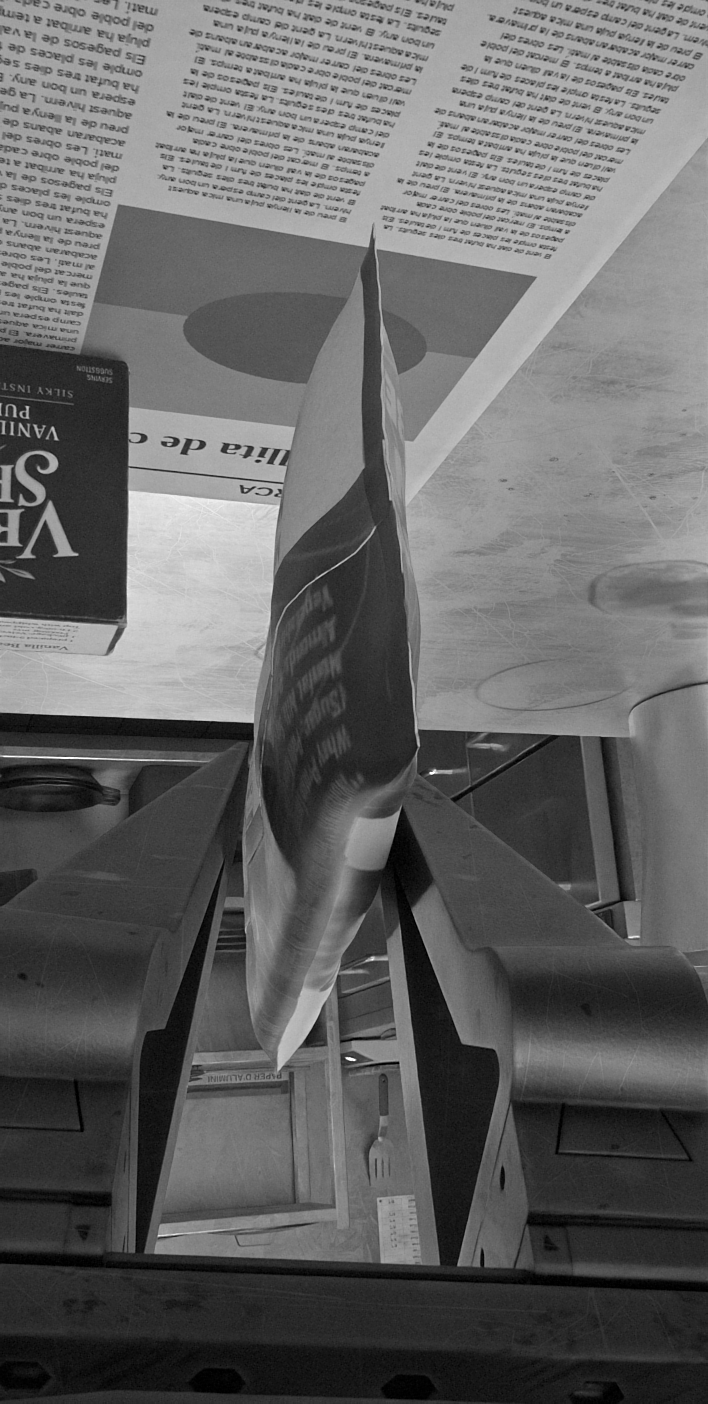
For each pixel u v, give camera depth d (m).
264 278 0.379
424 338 0.413
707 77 0.315
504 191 0.349
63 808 3.611
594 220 0.363
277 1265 0.108
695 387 0.452
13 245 0.358
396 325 0.405
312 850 0.154
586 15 0.295
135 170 0.333
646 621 0.668
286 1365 0.100
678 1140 0.119
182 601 0.606
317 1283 0.104
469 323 0.406
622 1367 0.102
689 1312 0.105
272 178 0.339
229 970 3.680
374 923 3.143
